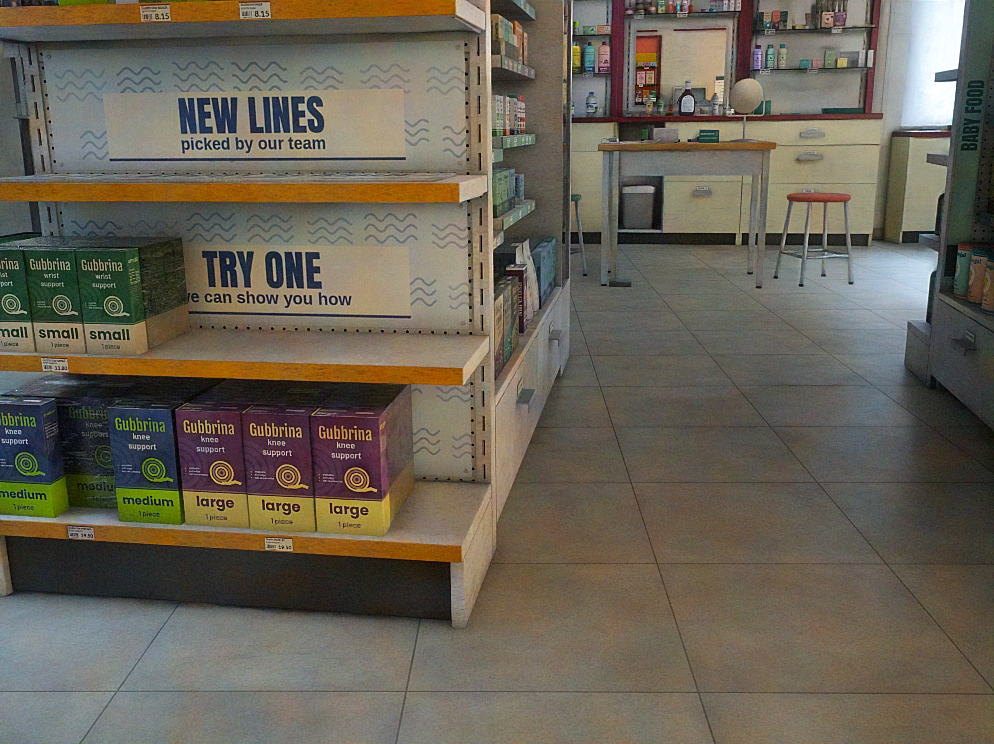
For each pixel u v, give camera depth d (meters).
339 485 1.665
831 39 6.855
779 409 2.951
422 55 1.742
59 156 1.900
